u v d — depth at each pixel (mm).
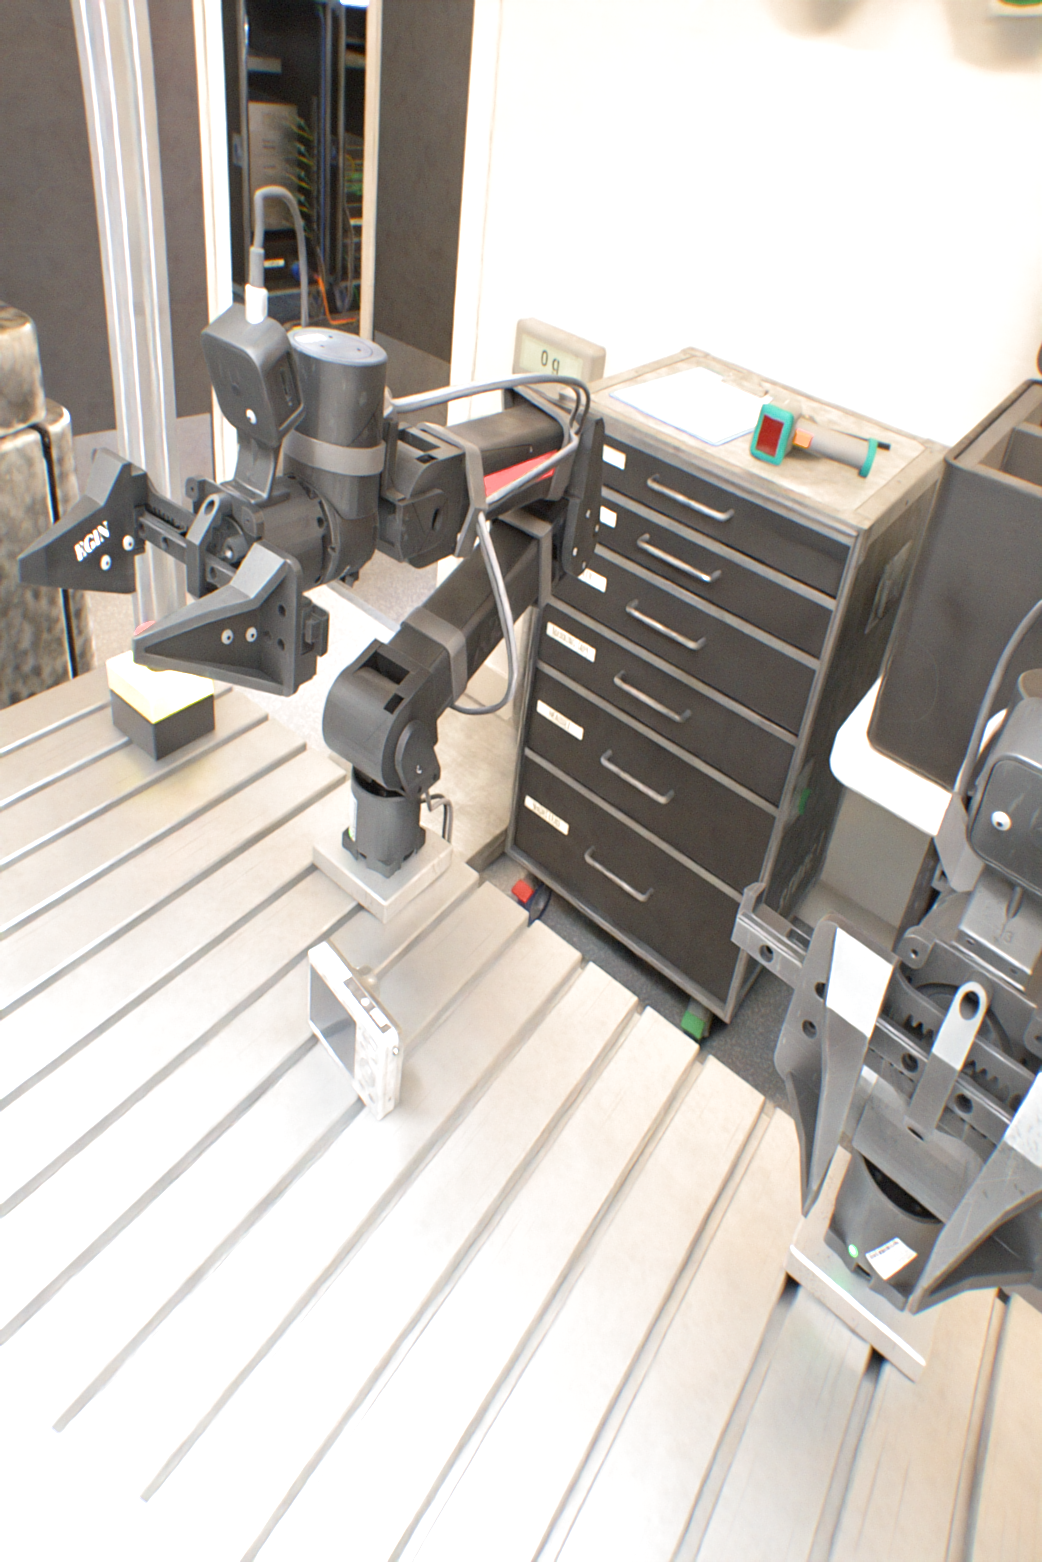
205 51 2662
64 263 2524
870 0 1607
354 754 703
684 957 1773
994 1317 613
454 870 813
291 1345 520
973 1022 326
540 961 752
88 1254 546
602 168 1979
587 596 1668
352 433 556
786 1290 602
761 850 1596
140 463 876
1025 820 321
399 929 753
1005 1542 513
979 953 344
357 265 5252
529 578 821
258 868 778
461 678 764
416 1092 647
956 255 1630
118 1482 466
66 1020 646
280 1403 499
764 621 1470
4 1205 556
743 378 1761
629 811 1752
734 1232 610
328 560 576
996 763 318
